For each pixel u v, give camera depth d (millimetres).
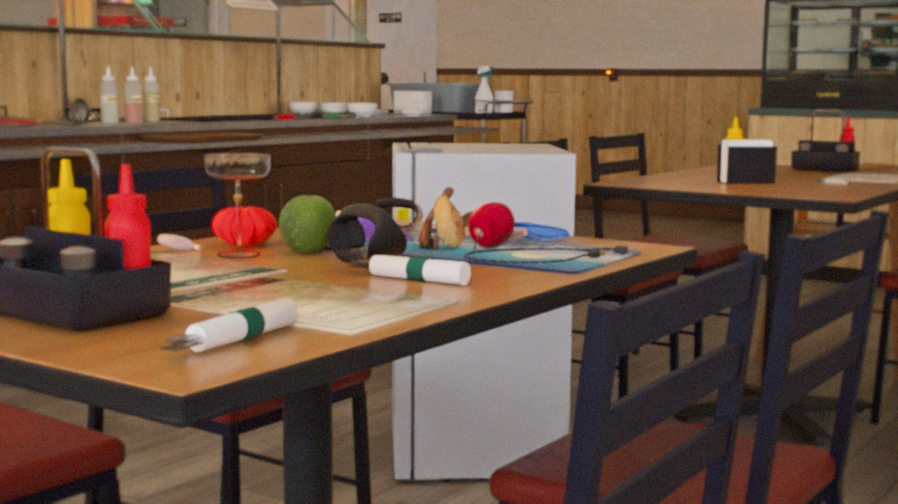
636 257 1903
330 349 1231
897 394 3914
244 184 4846
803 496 1662
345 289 1568
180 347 1178
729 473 1321
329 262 1819
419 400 2959
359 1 11902
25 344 1240
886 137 5873
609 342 958
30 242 1391
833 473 1779
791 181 3432
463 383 2960
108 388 1099
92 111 4661
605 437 989
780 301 1424
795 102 6113
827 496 1797
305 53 6185
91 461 1780
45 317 1317
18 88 4759
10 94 4730
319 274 1705
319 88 6303
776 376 1438
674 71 8970
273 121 4972
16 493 1681
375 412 3640
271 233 1992
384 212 1778
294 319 1328
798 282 1415
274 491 2933
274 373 1144
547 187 2902
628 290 3362
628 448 1803
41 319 1325
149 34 5276
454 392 2962
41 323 1333
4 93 4712
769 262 3572
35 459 1723
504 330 2947
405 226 2279
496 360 2957
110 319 1325
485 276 1702
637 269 1824
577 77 9464
